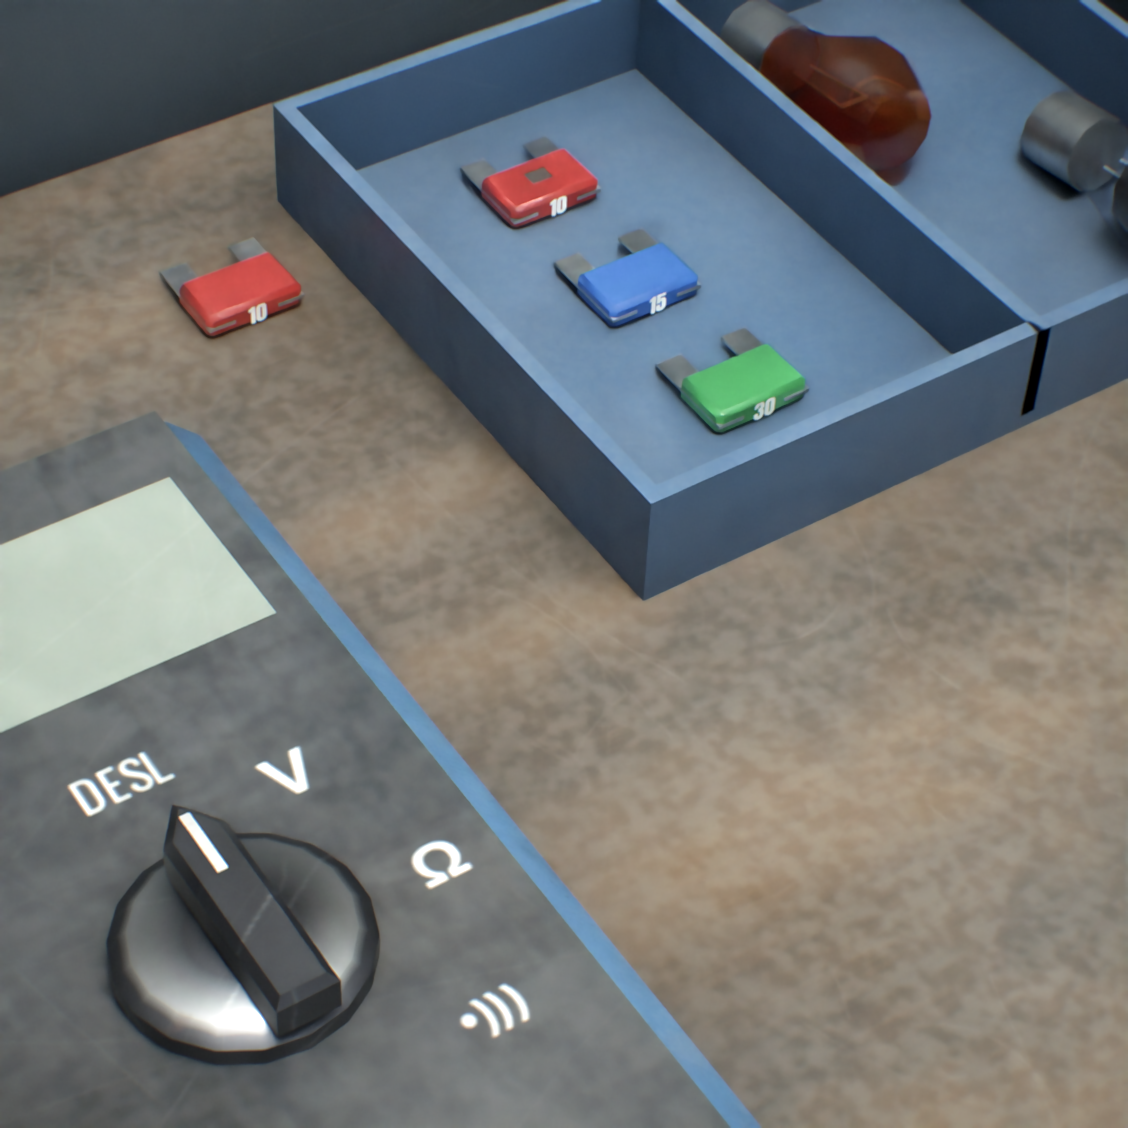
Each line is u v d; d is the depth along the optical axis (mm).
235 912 339
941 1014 393
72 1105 333
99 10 516
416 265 473
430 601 446
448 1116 333
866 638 443
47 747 371
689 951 399
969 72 547
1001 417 474
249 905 339
